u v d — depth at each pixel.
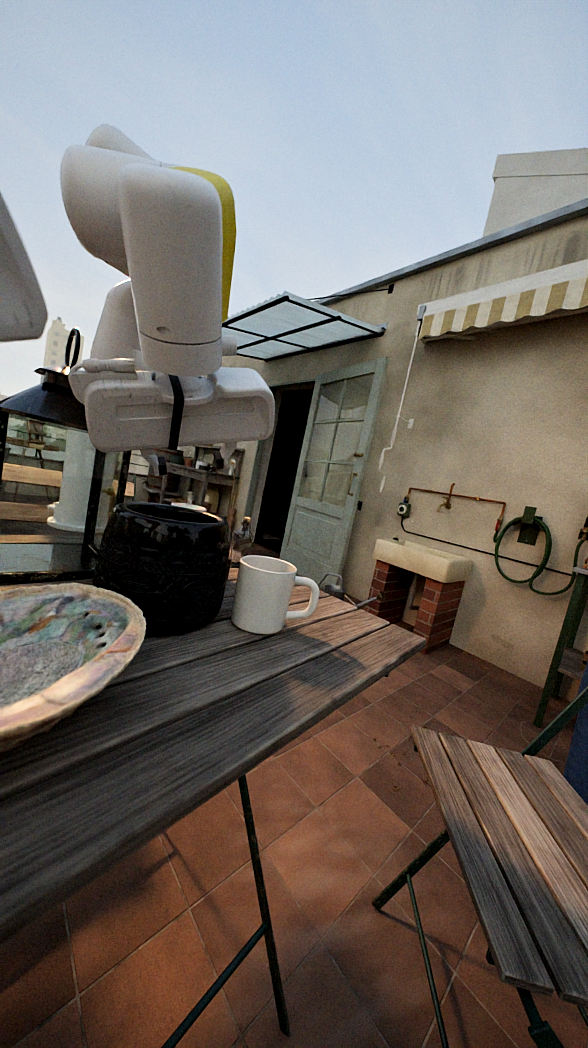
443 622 2.259
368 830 0.931
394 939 0.709
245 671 0.318
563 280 1.917
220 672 0.308
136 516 0.334
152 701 0.255
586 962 0.357
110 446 0.345
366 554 3.007
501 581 2.221
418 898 0.793
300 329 2.984
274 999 0.594
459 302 2.376
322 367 3.602
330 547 3.044
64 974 0.573
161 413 0.344
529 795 0.569
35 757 0.192
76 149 0.257
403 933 0.722
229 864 0.783
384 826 0.952
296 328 3.050
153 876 0.731
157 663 0.303
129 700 0.251
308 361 3.772
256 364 4.525
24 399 0.380
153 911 0.675
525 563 2.123
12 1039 0.502
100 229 0.275
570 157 2.458
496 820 0.507
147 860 0.758
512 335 2.289
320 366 3.626
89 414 0.316
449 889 0.825
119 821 0.168
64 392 0.422
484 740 1.421
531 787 0.588
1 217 0.139
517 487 2.197
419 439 2.724
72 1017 0.532
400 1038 0.579
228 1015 0.565
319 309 2.538
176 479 5.632
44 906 0.138
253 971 0.622
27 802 0.168
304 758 1.133
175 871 0.749
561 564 2.000
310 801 0.984
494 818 0.510
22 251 0.149
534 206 2.607
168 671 0.294
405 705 1.556
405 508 2.688
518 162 2.712
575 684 1.912
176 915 0.676
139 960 0.606
